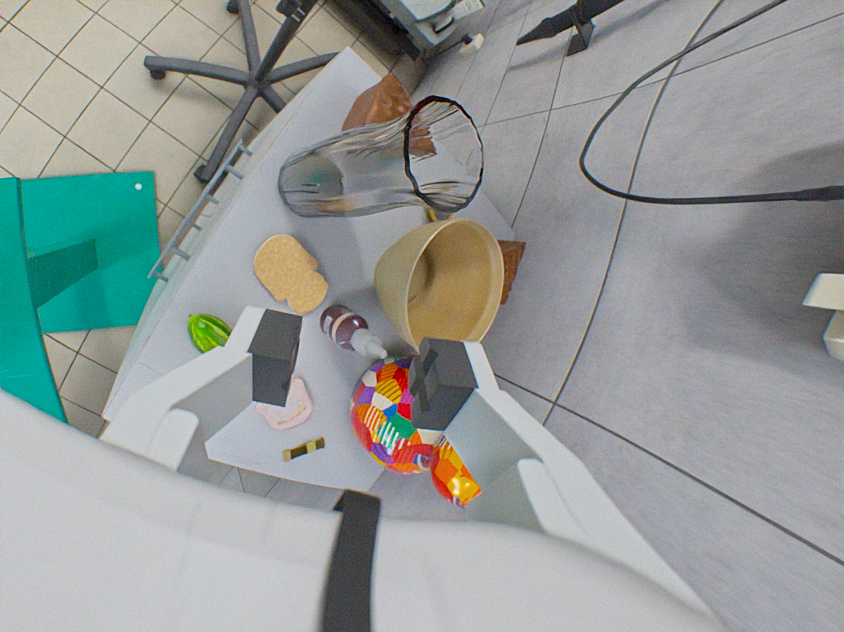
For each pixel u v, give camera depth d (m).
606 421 0.247
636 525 0.212
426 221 0.415
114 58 0.868
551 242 0.432
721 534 0.197
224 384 0.057
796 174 0.257
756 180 0.266
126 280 0.942
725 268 0.245
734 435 0.207
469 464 0.054
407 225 0.403
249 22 0.892
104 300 0.920
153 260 0.968
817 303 0.196
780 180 0.259
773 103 0.293
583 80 0.506
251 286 0.334
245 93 0.905
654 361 0.244
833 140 0.260
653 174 0.325
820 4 0.327
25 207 0.804
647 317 0.264
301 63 0.963
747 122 0.295
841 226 0.232
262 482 0.651
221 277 0.322
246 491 0.671
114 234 0.917
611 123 0.412
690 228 0.273
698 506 0.203
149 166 0.949
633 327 0.269
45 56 0.782
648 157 0.340
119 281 0.934
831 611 0.182
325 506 0.478
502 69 0.798
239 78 0.892
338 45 1.145
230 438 0.340
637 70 0.416
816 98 0.281
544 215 0.468
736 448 0.205
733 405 0.211
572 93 0.520
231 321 0.330
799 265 0.229
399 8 0.931
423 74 1.309
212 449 0.333
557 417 0.288
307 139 0.342
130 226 0.933
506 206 0.556
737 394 0.213
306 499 0.522
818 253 0.229
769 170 0.266
